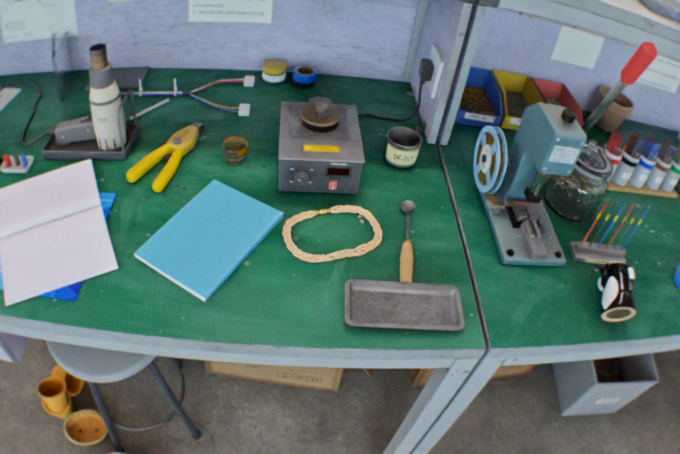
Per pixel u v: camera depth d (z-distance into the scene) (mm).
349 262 794
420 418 896
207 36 1103
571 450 1358
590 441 1381
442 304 753
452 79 931
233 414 1353
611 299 732
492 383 1522
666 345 779
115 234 770
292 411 1387
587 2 795
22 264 682
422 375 1435
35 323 635
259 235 796
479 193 953
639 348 770
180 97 1065
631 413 1458
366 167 963
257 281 746
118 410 1292
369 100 1136
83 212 771
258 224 812
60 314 648
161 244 756
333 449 1318
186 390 1382
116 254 742
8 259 680
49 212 756
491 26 1107
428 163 997
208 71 1156
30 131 933
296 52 1152
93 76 784
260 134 997
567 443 1376
